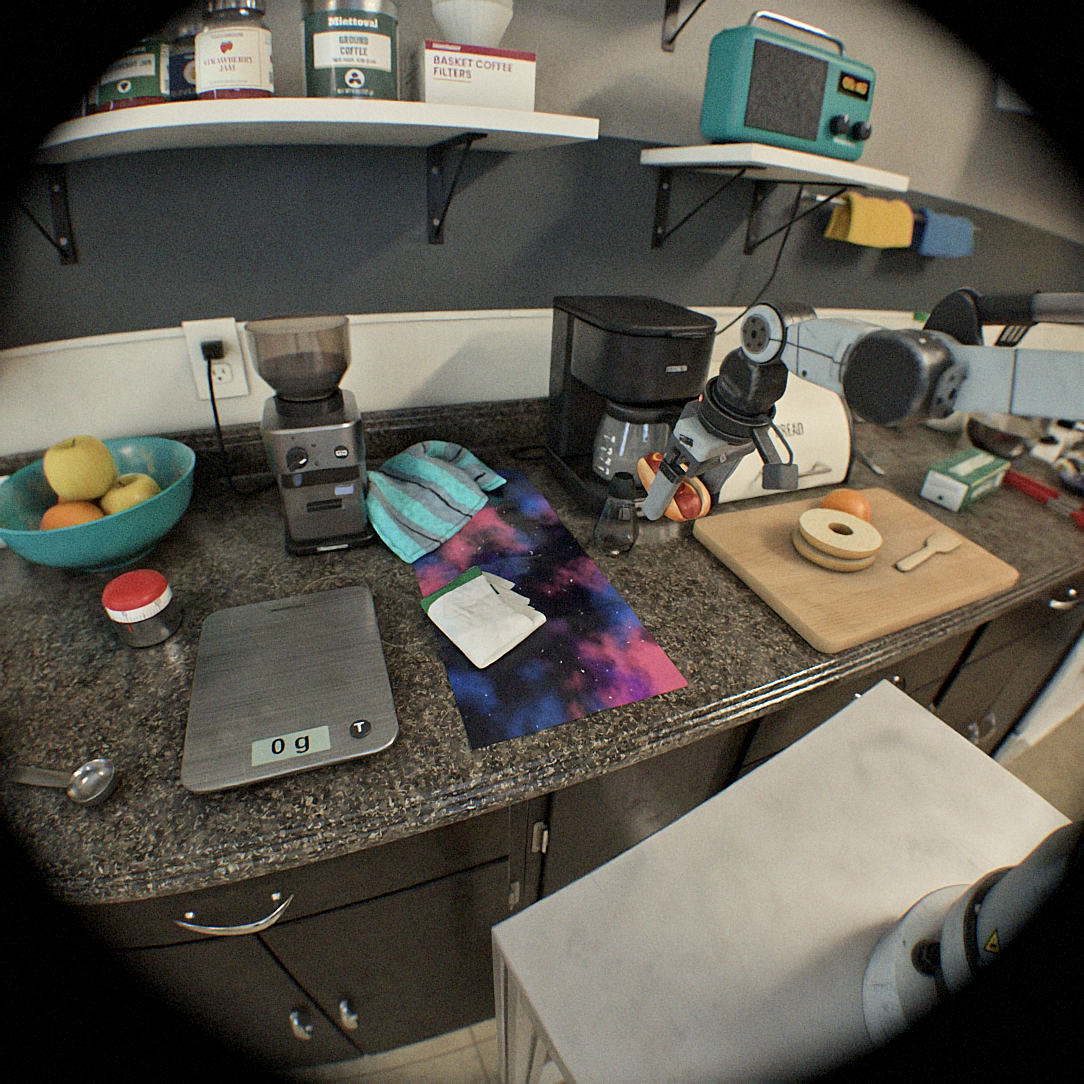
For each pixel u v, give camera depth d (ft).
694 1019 0.961
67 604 1.819
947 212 3.631
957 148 3.375
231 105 1.368
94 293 2.107
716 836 1.318
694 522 2.570
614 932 1.114
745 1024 0.948
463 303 2.758
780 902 1.172
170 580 1.987
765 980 1.024
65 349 2.159
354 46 1.544
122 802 1.222
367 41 1.554
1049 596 2.696
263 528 2.333
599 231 2.826
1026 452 3.362
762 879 1.221
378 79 1.635
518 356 3.013
